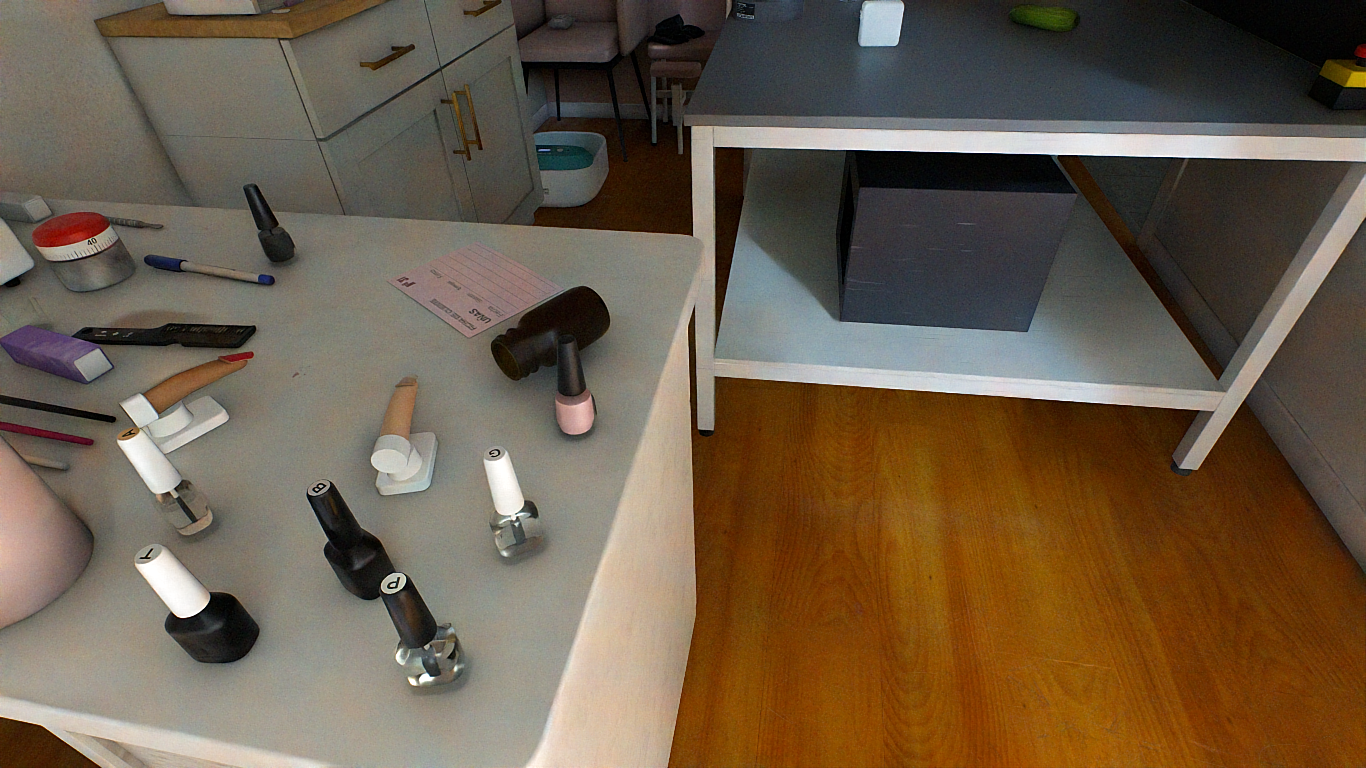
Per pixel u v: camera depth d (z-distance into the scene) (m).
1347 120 0.975
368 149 1.431
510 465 0.362
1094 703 1.069
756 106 1.112
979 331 1.459
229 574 0.400
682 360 0.738
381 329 0.595
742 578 1.268
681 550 0.869
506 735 0.323
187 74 1.264
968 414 1.595
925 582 1.248
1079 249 1.718
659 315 0.597
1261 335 1.201
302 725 0.330
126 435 0.378
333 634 0.367
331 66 1.299
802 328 1.490
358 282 0.660
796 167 2.189
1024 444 1.513
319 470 0.463
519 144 2.182
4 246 0.658
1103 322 1.470
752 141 1.116
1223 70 1.178
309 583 0.393
